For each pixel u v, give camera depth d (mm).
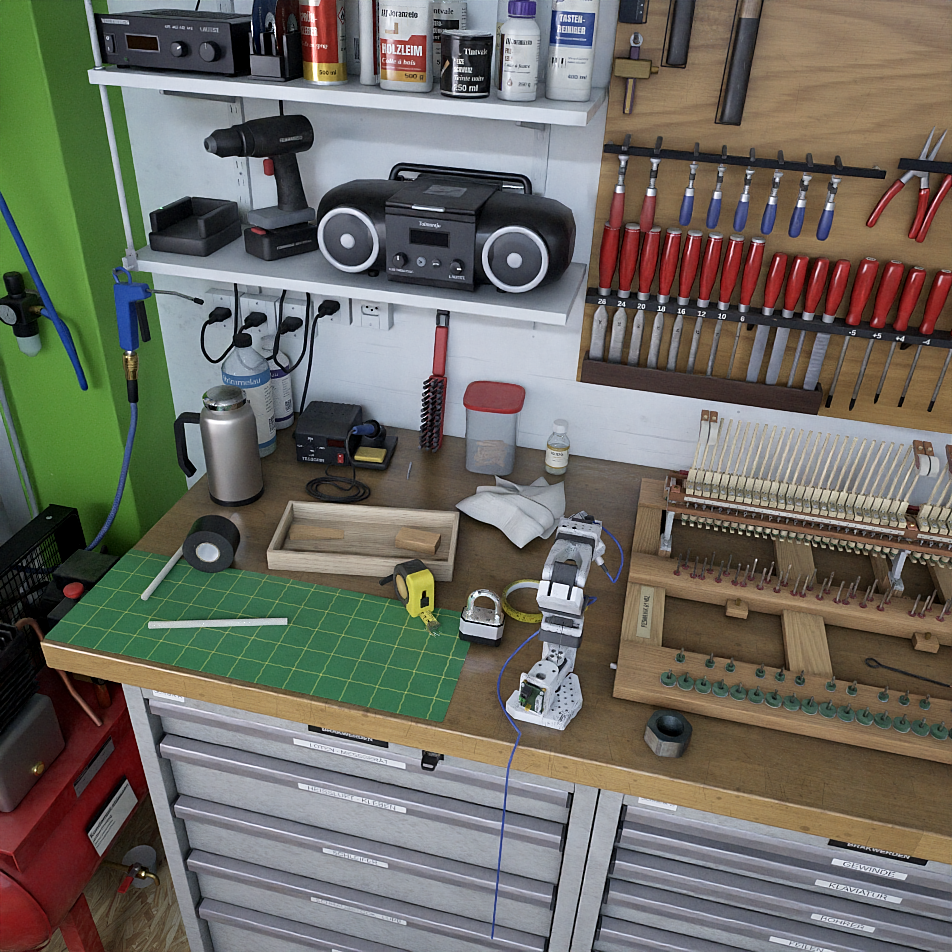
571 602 999
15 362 1682
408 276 1349
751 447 1306
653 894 1246
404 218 1295
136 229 1664
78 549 1607
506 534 1463
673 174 1394
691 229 1432
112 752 1559
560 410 1688
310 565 1363
